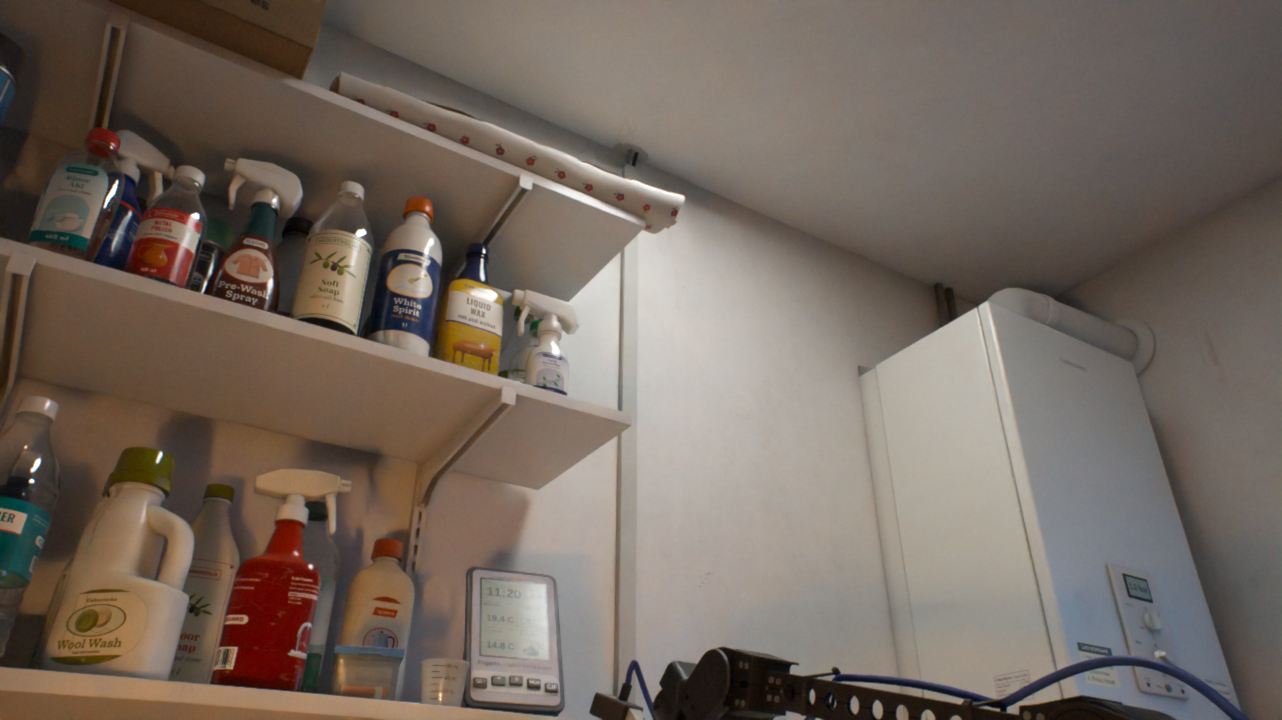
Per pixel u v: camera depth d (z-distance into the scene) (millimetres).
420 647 1292
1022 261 2289
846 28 1677
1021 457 1637
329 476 1069
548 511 1492
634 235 1473
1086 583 1575
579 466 1562
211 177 1362
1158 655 1568
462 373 1160
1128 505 1750
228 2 1134
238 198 1402
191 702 858
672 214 1464
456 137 1317
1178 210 2122
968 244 2230
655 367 1750
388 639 1182
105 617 889
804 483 1833
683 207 1990
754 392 1866
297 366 1131
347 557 1290
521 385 1200
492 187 1374
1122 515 1724
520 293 1311
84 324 1050
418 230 1247
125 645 876
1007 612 1579
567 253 1516
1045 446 1687
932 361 1878
